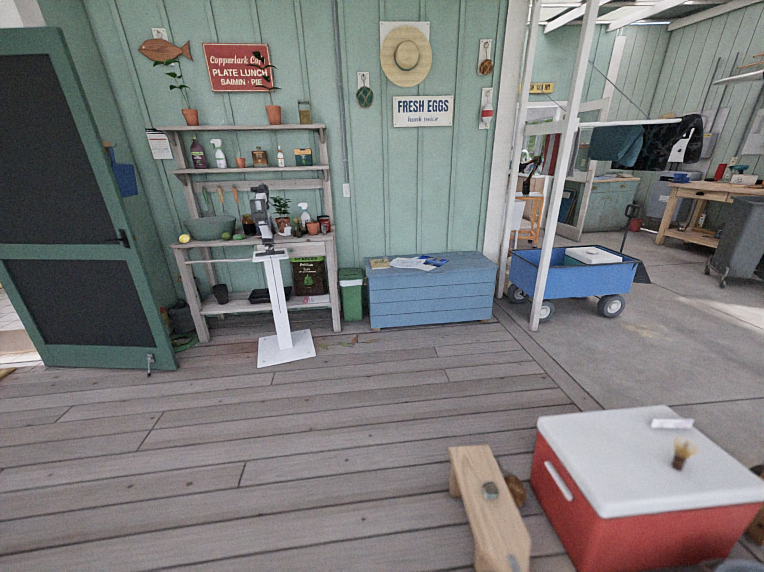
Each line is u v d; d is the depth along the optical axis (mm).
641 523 1096
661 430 1311
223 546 1331
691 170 4998
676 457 1144
